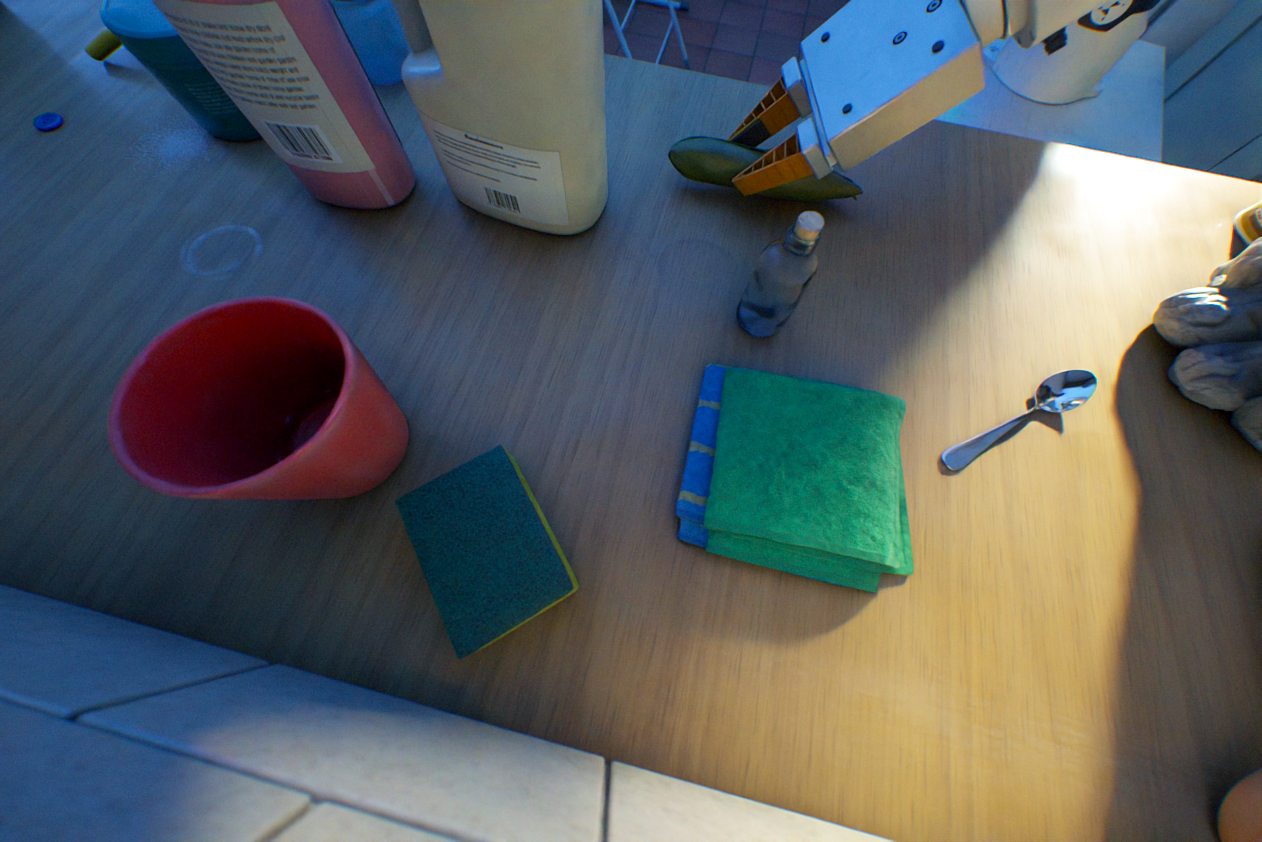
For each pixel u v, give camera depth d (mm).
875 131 287
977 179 405
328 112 287
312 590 258
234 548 265
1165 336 338
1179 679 258
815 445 285
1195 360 312
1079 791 237
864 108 279
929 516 288
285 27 244
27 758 126
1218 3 776
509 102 260
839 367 327
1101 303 358
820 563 263
